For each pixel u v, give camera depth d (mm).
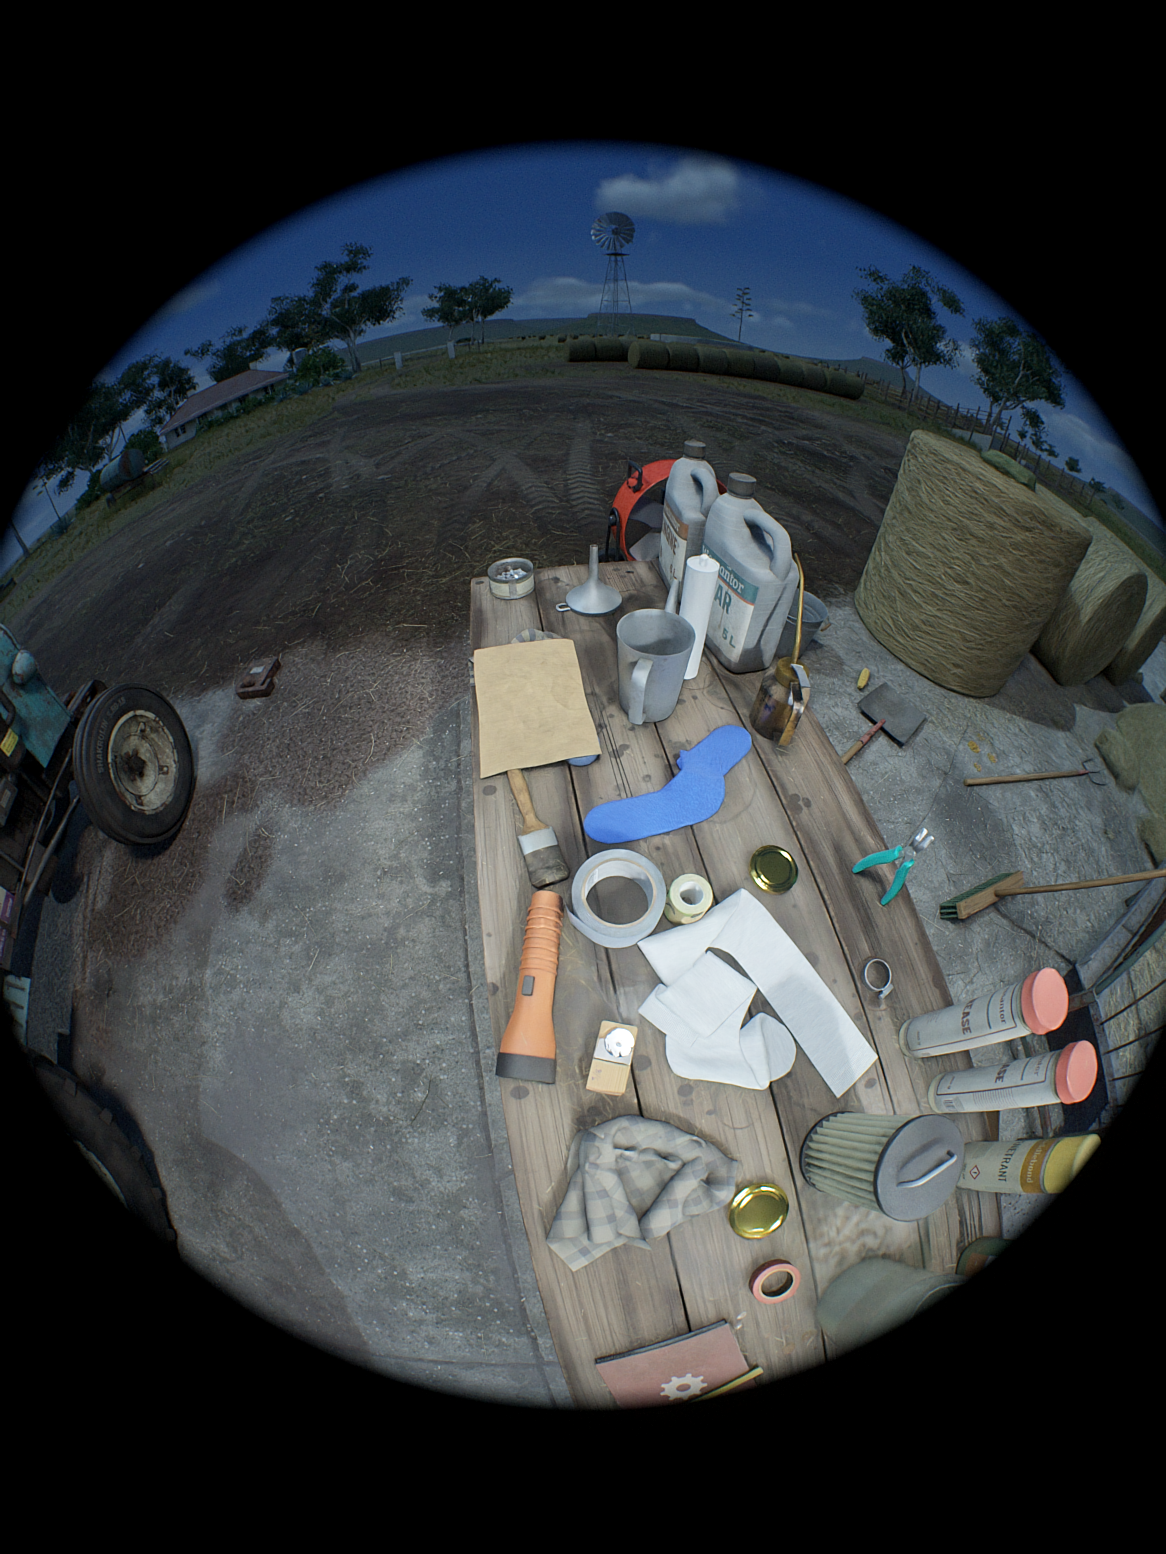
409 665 2125
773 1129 378
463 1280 715
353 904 1406
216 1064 1017
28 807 926
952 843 1500
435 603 2453
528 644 791
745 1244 298
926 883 1408
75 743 996
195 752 1827
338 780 1714
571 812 626
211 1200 709
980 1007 304
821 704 1953
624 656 631
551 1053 406
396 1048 1135
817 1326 206
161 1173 703
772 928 518
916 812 1595
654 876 521
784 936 512
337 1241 737
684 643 667
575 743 671
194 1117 882
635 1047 445
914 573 1852
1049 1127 641
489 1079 1098
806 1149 353
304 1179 846
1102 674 2356
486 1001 1236
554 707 733
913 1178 214
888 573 2035
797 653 615
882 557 2080
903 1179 216
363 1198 843
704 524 770
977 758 1763
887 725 1872
